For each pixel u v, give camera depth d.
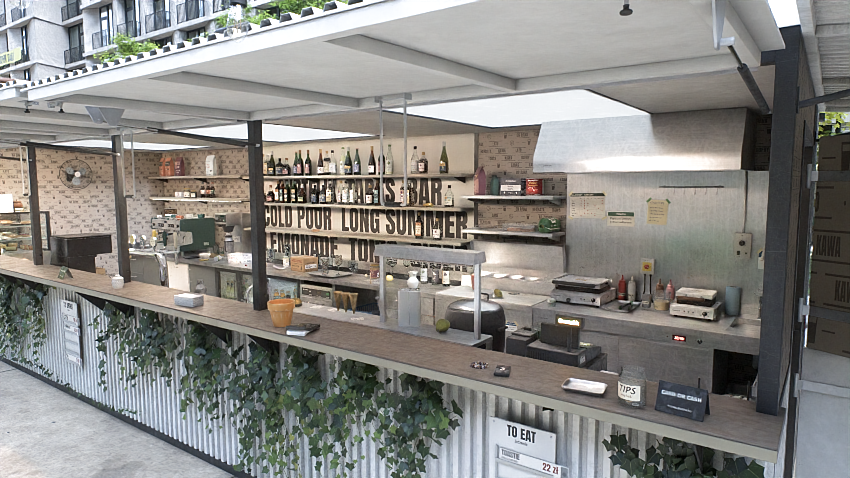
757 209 3.988
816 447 2.388
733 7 1.257
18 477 3.568
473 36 1.492
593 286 4.233
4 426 4.321
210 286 6.876
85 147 7.211
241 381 3.491
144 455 3.852
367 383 2.715
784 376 2.151
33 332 5.348
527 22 1.362
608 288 4.482
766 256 1.791
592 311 4.174
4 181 6.899
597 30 1.444
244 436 3.337
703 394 1.787
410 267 5.853
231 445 3.606
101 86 1.964
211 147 7.232
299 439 3.179
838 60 2.179
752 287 4.046
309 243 6.745
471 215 5.385
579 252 4.781
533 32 1.457
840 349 2.252
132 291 3.947
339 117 4.023
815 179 2.300
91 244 5.273
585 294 4.355
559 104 3.446
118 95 2.459
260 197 3.294
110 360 4.479
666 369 3.804
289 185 6.871
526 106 3.532
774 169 1.760
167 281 4.323
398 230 5.925
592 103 3.407
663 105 3.445
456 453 2.543
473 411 2.493
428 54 1.705
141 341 4.168
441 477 2.629
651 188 4.397
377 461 2.854
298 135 5.603
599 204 4.646
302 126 4.647
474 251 2.684
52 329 5.081
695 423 1.757
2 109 2.940
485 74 1.982
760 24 1.403
